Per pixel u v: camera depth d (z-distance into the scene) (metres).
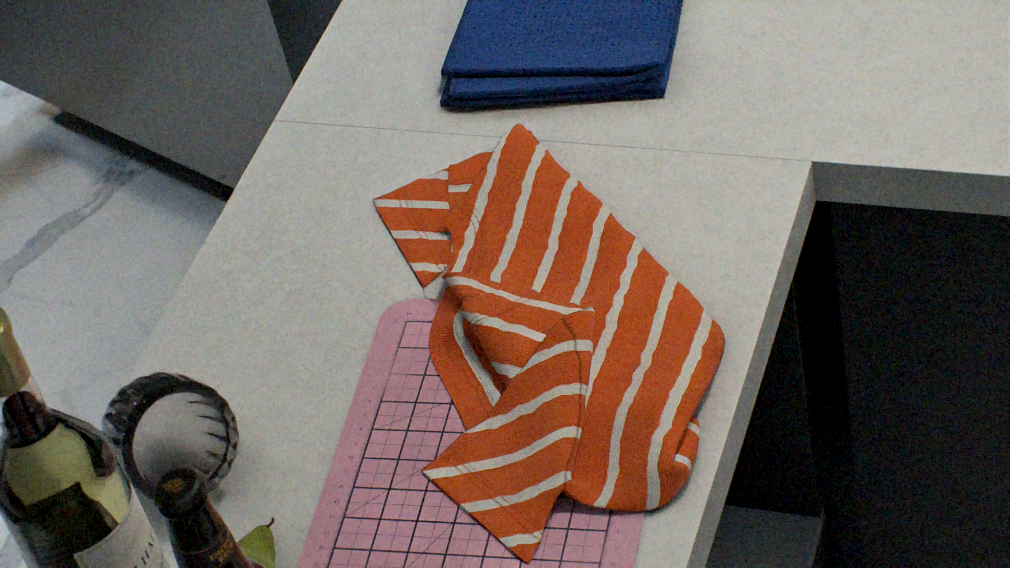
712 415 1.364
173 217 3.029
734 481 1.793
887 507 1.821
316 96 1.687
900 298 1.631
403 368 1.444
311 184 1.609
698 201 1.514
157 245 2.991
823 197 1.545
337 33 1.744
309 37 2.521
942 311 1.627
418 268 1.514
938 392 1.695
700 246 1.480
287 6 2.471
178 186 3.078
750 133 1.557
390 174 1.600
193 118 2.767
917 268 1.602
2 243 3.059
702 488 1.322
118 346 2.853
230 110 2.683
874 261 1.611
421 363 1.444
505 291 1.453
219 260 1.565
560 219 1.502
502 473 1.352
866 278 1.627
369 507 1.358
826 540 1.832
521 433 1.366
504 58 1.641
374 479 1.375
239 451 1.420
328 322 1.495
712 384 1.383
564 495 1.335
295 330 1.495
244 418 1.441
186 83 2.715
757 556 1.774
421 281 1.504
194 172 3.095
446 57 1.655
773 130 1.554
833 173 1.524
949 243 1.572
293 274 1.538
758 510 1.809
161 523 1.386
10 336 1.114
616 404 1.356
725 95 1.593
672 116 1.587
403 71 1.690
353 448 1.398
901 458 1.768
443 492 1.356
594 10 1.666
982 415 1.698
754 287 1.441
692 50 1.640
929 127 1.525
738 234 1.481
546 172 1.536
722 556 1.781
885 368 1.694
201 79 2.680
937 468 1.763
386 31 1.733
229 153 2.764
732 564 1.773
